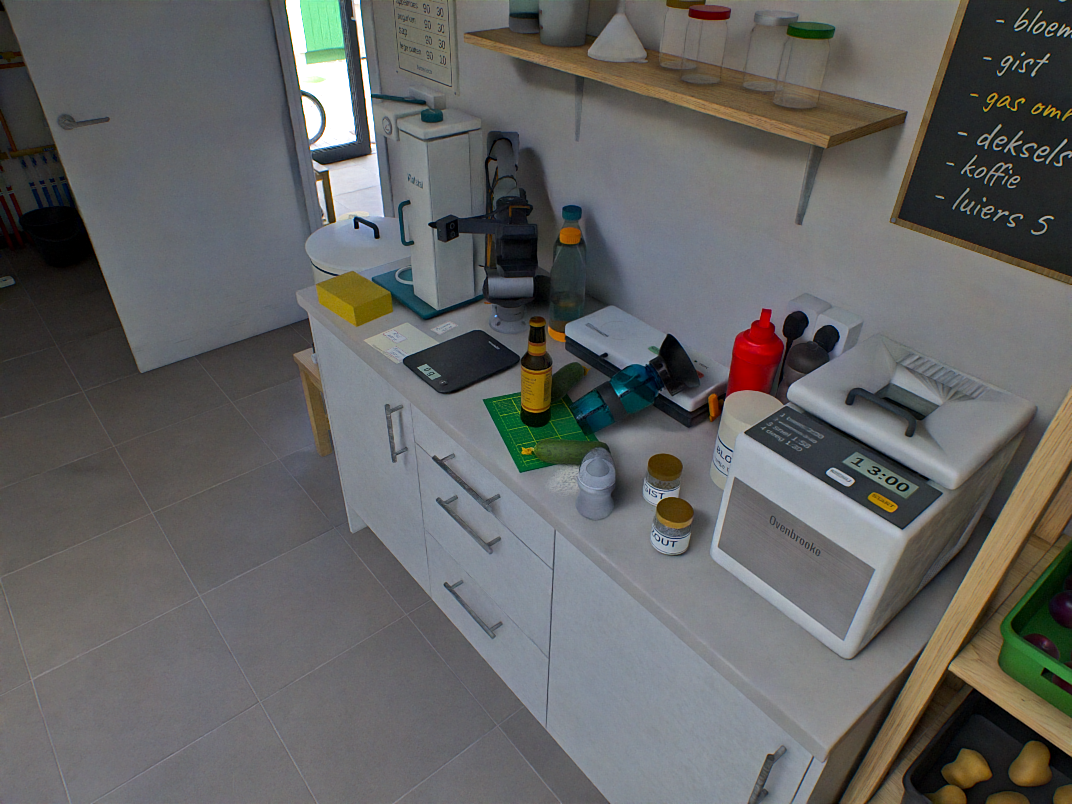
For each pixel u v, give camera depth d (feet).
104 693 6.504
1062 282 3.537
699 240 5.181
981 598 3.028
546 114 5.919
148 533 8.027
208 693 6.523
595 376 5.335
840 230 4.325
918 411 3.549
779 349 4.354
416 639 7.013
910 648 3.537
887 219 4.083
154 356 10.417
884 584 3.093
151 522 8.158
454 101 6.825
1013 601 3.549
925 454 3.133
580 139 5.725
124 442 9.250
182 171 9.493
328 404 6.990
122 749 6.105
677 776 4.401
